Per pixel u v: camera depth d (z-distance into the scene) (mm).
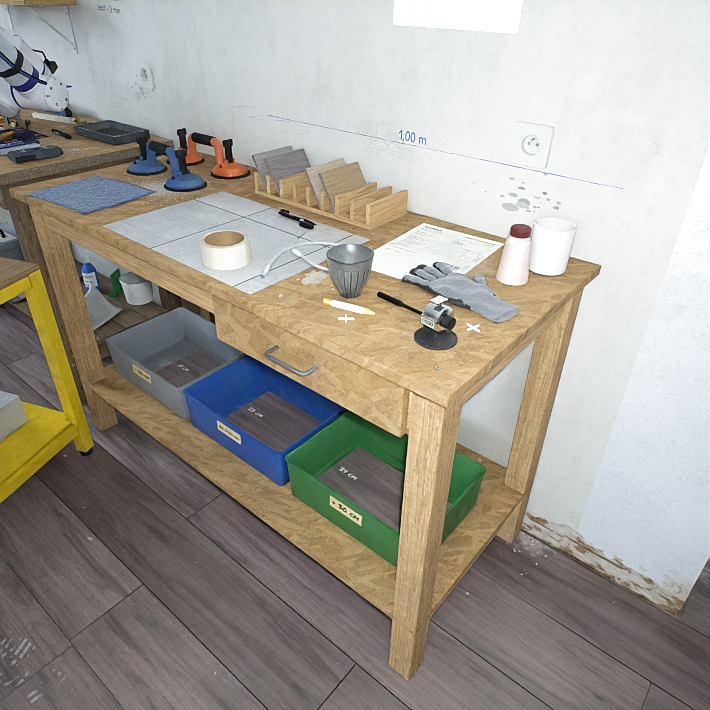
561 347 1265
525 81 1147
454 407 898
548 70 1111
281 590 1486
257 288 1078
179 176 1574
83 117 2246
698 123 989
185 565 1544
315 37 1430
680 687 1297
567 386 1373
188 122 1895
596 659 1348
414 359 888
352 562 1327
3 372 2275
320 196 1398
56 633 1380
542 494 1563
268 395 1815
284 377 1812
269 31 1517
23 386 2200
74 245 2893
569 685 1297
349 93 1433
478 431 1621
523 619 1429
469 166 1303
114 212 1414
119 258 1374
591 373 1318
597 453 1396
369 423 1627
